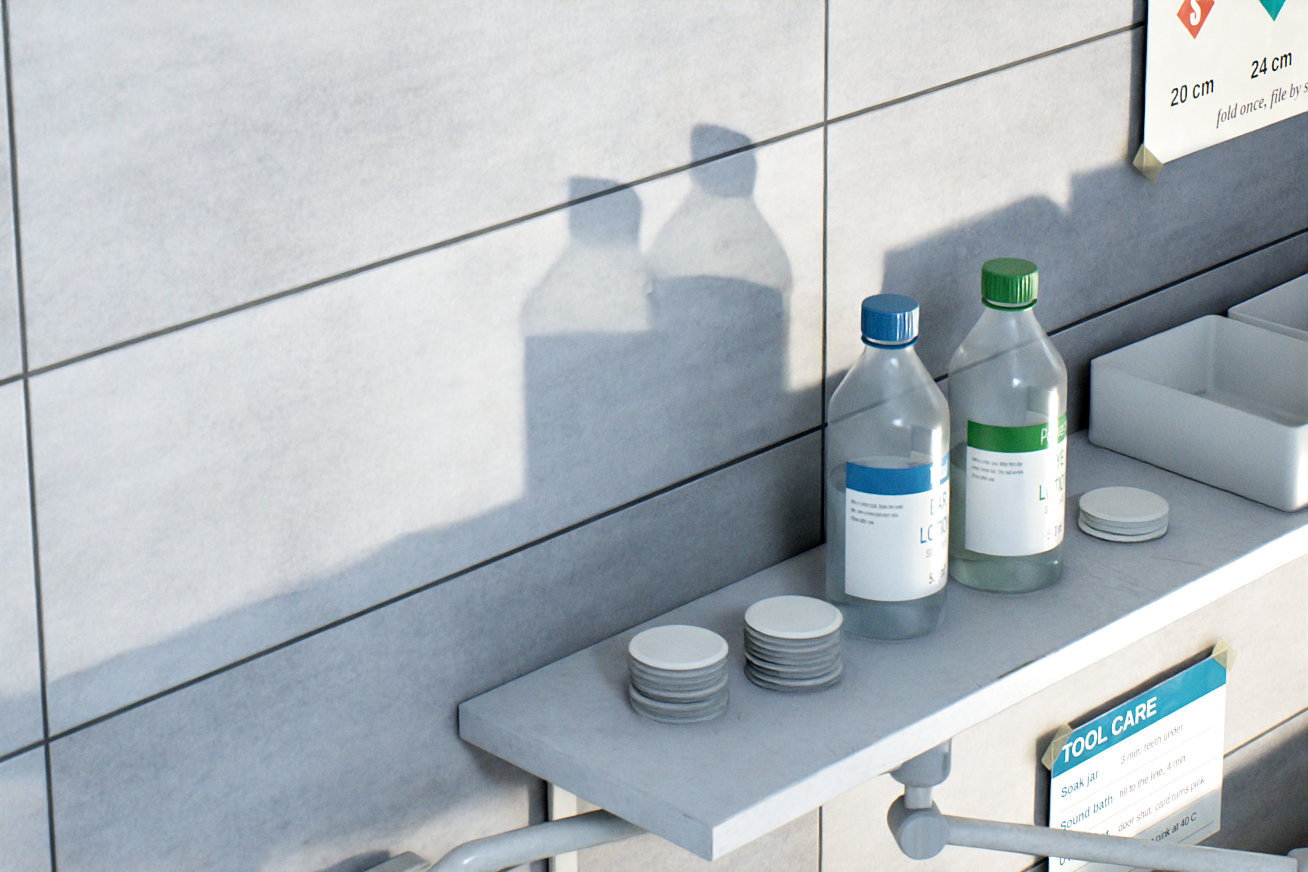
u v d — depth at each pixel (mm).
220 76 1676
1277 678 2498
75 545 1664
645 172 1909
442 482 1838
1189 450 2156
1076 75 2185
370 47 1744
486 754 1903
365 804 1841
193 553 1720
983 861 2270
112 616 1689
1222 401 2288
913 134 2076
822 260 2035
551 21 1834
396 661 1838
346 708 1817
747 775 1783
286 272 1730
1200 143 2283
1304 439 2095
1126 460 2197
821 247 2032
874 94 2042
